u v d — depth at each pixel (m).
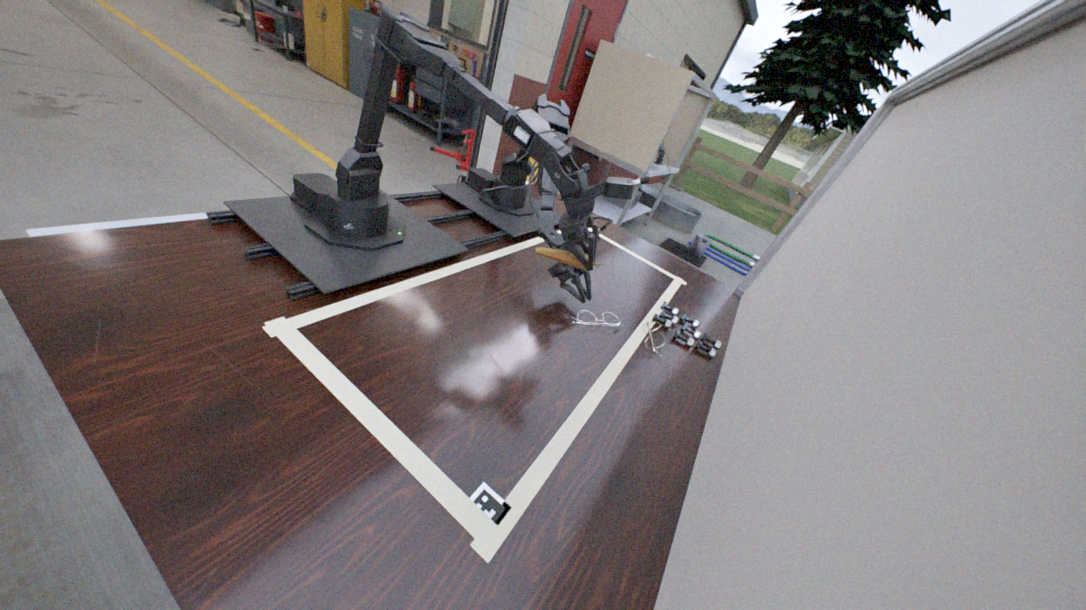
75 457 1.031
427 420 0.517
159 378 0.445
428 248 0.852
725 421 0.606
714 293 1.291
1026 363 0.199
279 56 6.032
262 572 0.336
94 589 0.849
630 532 0.481
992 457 0.184
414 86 4.795
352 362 0.556
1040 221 0.254
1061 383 0.177
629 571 0.441
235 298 0.582
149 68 3.667
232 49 5.389
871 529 0.222
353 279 0.674
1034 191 0.279
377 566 0.367
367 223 0.766
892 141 0.765
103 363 0.438
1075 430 0.160
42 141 2.147
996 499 0.171
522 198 1.226
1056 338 0.193
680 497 0.551
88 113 2.575
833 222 0.788
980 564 0.161
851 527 0.237
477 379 0.610
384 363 0.574
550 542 0.439
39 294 0.482
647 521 0.502
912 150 0.607
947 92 0.633
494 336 0.713
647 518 0.505
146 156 2.374
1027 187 0.289
